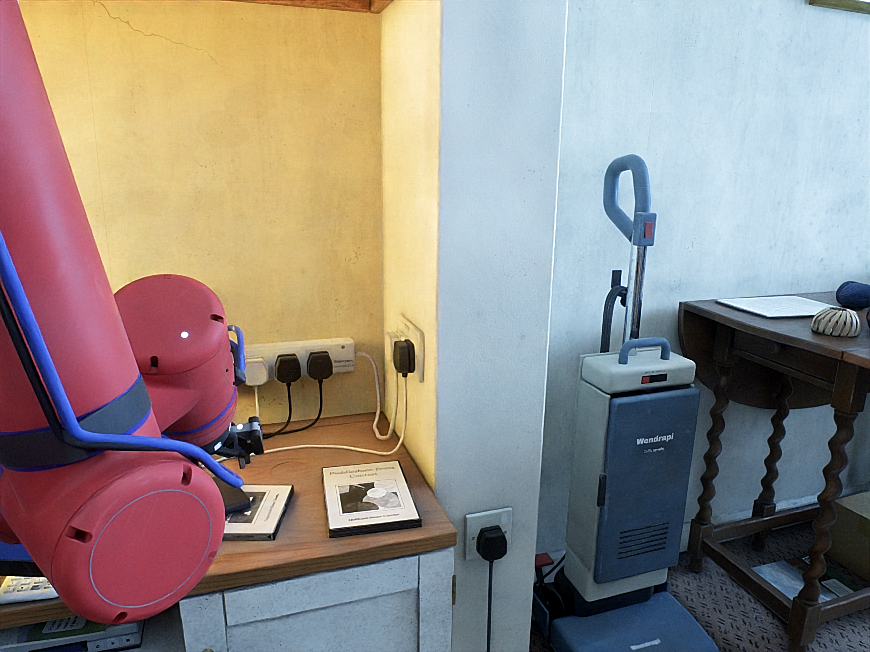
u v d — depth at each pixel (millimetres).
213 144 1092
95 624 810
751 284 1578
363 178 1193
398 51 1029
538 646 1365
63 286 314
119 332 354
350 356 1236
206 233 1124
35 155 297
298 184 1156
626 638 1278
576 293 1412
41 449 324
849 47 1500
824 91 1507
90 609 329
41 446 323
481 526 1043
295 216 1168
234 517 887
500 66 872
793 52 1449
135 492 336
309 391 1261
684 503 1267
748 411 1686
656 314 1501
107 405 341
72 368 323
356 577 859
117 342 350
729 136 1446
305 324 1225
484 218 920
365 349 1279
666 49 1337
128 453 352
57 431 317
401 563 877
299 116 1127
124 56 1014
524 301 976
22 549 677
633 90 1335
